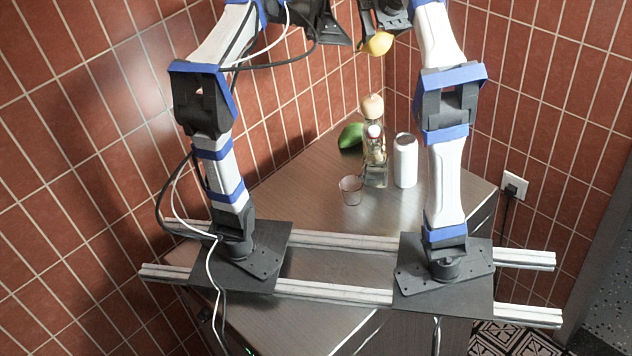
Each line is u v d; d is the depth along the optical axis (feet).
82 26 3.607
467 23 5.096
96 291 4.812
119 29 3.800
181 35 4.179
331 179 4.603
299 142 5.857
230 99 3.148
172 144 4.628
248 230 3.770
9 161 3.693
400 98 6.452
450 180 3.167
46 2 3.378
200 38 4.316
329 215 4.338
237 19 3.258
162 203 4.869
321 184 4.577
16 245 4.034
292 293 3.802
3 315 4.245
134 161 4.431
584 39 4.346
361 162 4.699
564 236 5.800
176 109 3.153
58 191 4.068
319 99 5.749
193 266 4.002
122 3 3.726
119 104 4.083
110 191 4.404
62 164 3.985
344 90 5.984
